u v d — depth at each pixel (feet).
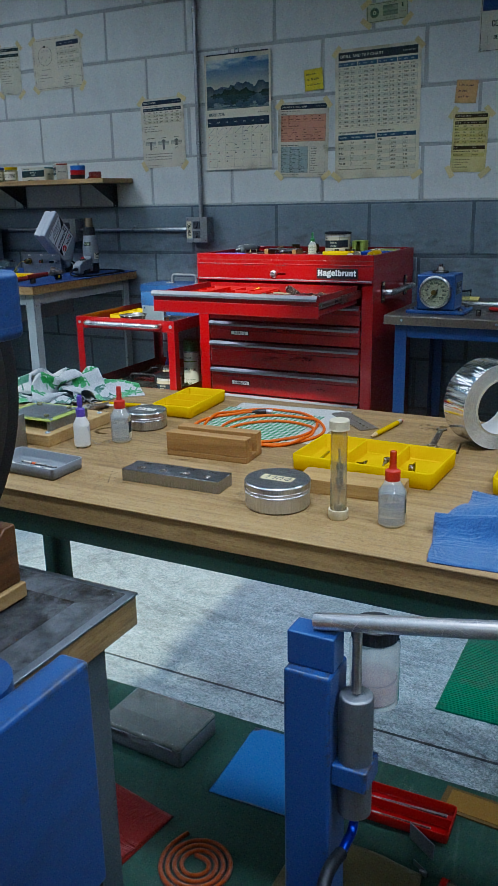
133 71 11.352
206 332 10.047
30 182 11.785
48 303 11.684
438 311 8.630
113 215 12.142
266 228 11.059
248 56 10.513
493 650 7.412
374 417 4.337
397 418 4.308
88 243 11.706
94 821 1.387
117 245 12.253
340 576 2.888
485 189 9.630
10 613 2.898
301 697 2.109
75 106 11.939
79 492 3.321
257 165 10.853
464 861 4.191
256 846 4.319
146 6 11.007
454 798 4.612
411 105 9.758
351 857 4.146
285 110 10.490
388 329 9.567
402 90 9.760
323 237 10.715
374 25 9.722
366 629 2.014
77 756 1.321
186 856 4.238
